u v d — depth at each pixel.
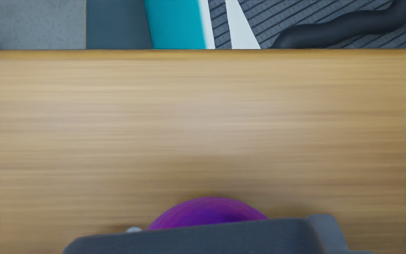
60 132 0.191
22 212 0.190
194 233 0.080
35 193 0.191
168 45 0.650
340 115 0.196
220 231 0.080
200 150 0.194
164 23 0.651
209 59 0.195
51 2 1.024
